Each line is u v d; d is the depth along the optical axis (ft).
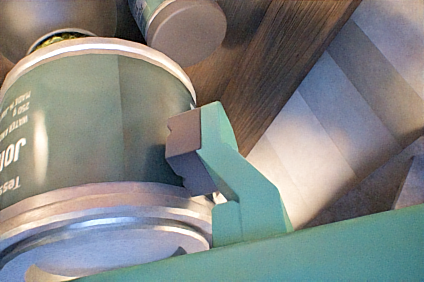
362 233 0.170
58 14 0.761
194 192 0.324
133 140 0.327
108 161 0.307
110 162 0.306
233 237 0.218
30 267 0.351
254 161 1.859
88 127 0.323
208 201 0.358
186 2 0.971
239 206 0.231
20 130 0.337
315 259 0.168
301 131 1.635
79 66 0.365
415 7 1.057
